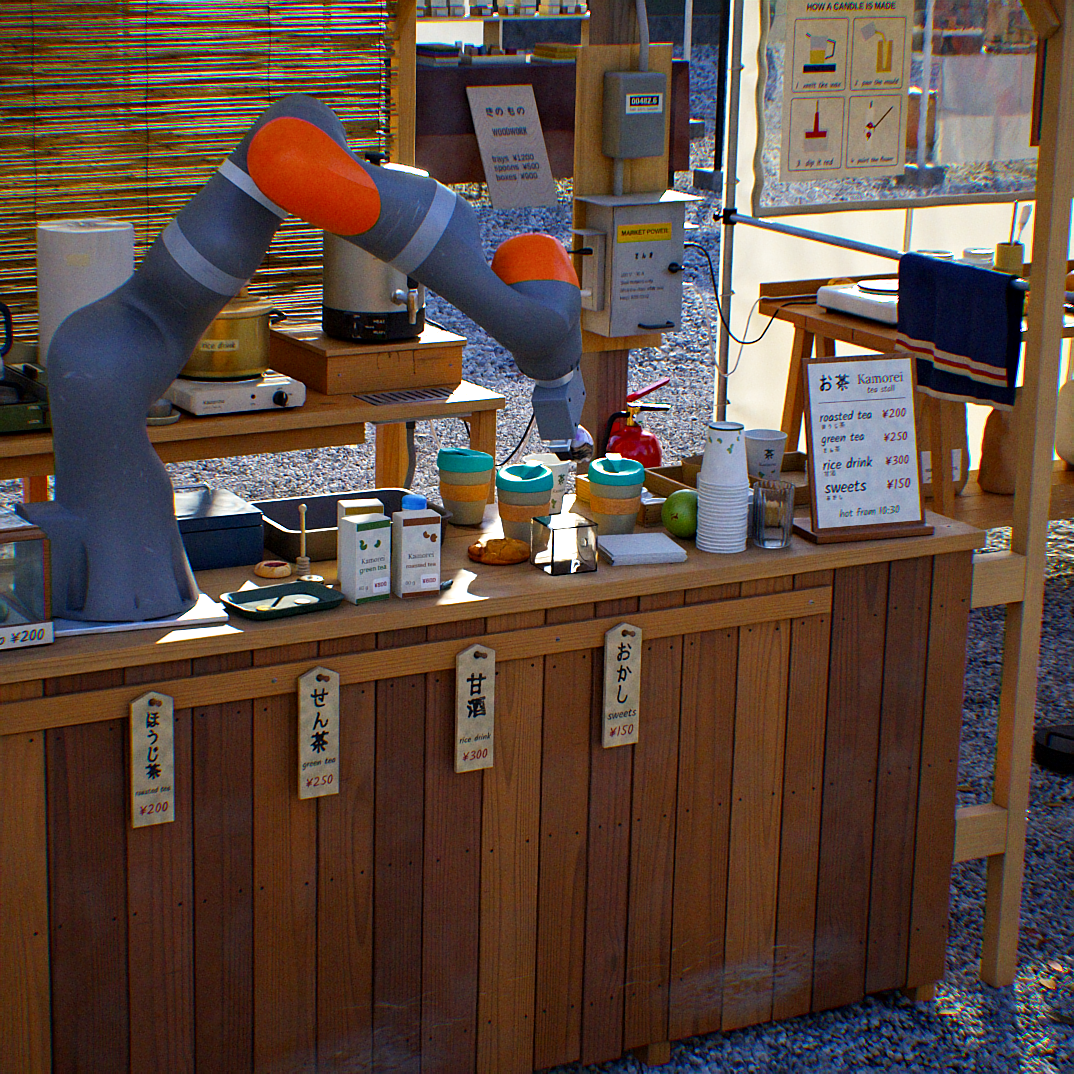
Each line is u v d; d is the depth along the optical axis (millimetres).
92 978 3945
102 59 6039
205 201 3802
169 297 3844
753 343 7172
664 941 4456
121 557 3912
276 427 5857
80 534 3914
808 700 4489
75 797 3864
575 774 4289
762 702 4443
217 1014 4064
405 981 4219
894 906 4689
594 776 4308
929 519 4638
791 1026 4687
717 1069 4519
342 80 6340
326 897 4113
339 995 4166
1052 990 4856
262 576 4191
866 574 4487
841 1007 4767
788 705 4471
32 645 3814
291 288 6404
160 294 3859
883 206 7291
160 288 3844
